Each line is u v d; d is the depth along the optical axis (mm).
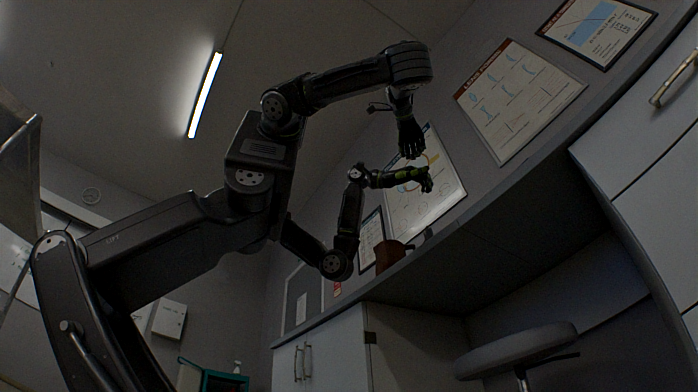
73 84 2197
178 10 1959
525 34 1434
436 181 1730
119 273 389
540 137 1167
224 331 3188
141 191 3503
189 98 2619
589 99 967
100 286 364
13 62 1715
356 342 806
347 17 2209
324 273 771
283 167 610
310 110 618
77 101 2358
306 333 1100
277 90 602
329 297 2313
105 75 2235
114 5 1754
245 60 2415
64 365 202
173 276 520
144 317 2630
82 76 2165
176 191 3555
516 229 659
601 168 390
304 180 3565
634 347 529
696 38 226
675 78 257
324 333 981
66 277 278
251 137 651
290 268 3404
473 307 1040
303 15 2168
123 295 424
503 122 1404
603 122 404
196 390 2193
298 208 3931
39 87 2074
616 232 629
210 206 565
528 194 565
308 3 2094
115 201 3212
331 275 762
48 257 279
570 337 442
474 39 1901
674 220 250
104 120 2618
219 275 3655
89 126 2630
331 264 772
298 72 2560
